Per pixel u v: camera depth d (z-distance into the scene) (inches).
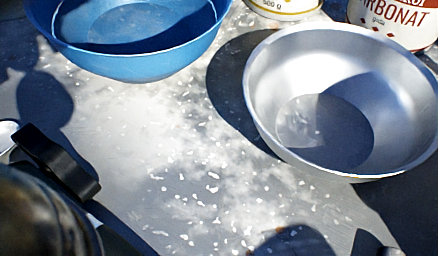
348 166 12.35
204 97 13.85
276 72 13.42
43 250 2.43
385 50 13.00
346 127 13.26
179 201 11.46
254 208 11.46
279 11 16.09
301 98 13.91
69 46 11.02
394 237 11.19
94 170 11.91
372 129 13.27
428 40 14.96
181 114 13.35
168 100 13.68
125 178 11.81
